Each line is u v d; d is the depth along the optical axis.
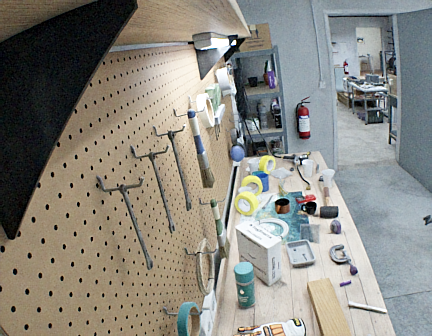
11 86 0.165
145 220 0.527
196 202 0.895
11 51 0.155
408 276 1.833
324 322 0.816
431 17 2.228
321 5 3.007
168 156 0.682
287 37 3.258
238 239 1.177
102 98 0.414
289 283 1.073
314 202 1.478
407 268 1.911
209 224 1.048
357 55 8.361
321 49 3.225
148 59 0.603
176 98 0.782
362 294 0.911
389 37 7.545
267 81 3.066
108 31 0.141
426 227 2.262
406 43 2.763
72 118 0.341
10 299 0.212
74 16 0.141
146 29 0.342
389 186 3.113
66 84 0.157
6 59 0.158
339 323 0.792
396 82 3.601
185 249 0.737
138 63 0.550
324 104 3.480
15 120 0.174
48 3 0.112
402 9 2.750
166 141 0.677
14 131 0.178
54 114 0.166
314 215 1.462
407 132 3.171
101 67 0.414
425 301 1.574
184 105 0.856
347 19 7.972
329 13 3.016
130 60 0.515
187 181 0.819
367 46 11.766
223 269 1.134
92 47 0.146
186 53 0.934
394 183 3.143
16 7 0.099
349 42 8.260
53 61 0.153
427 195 2.715
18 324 0.213
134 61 0.532
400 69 3.049
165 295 0.578
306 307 0.939
